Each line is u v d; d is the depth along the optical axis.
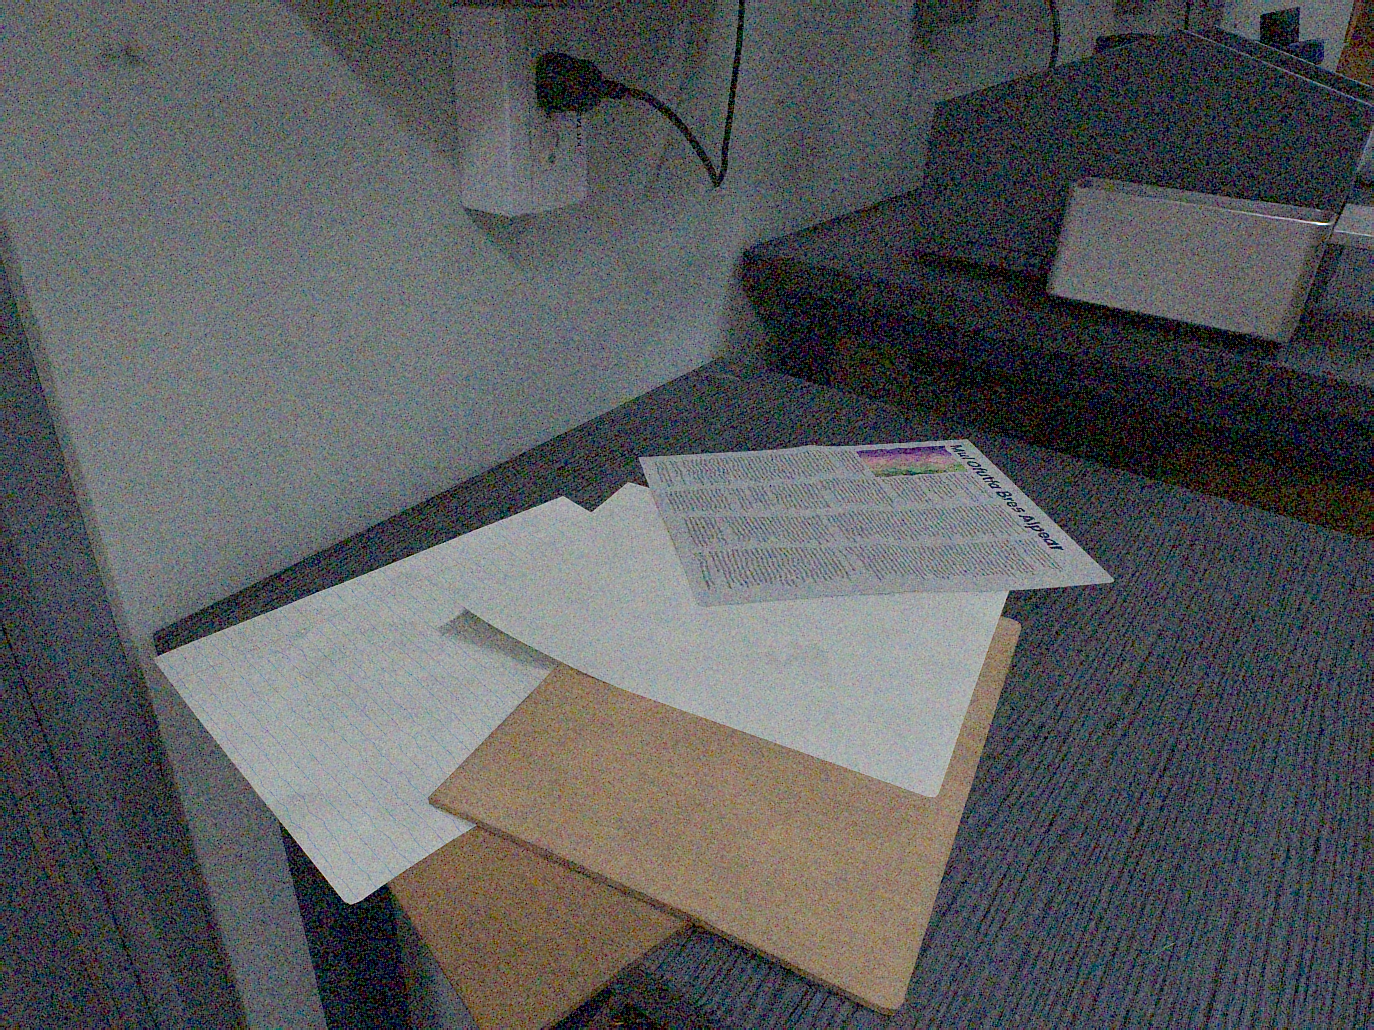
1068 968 0.380
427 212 0.618
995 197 0.838
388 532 0.641
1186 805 0.458
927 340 0.895
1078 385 0.832
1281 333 0.702
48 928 0.702
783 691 0.505
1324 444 0.741
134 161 0.464
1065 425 2.180
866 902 0.395
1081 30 1.620
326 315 0.580
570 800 0.434
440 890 0.395
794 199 1.002
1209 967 0.383
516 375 0.736
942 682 0.517
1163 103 0.740
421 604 0.571
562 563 0.613
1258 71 0.698
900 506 0.701
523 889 0.396
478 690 0.501
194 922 0.630
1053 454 0.791
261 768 0.449
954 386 1.666
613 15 0.699
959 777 0.457
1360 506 1.333
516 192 0.612
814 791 0.445
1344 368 0.705
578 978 0.364
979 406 1.838
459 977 0.364
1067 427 2.183
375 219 0.587
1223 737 0.501
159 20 0.454
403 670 0.512
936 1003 0.365
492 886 0.397
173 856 0.599
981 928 0.394
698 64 0.799
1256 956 0.388
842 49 0.986
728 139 0.752
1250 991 0.374
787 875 0.404
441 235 0.633
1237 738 0.501
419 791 0.440
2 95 0.412
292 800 0.433
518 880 0.400
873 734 0.479
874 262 0.907
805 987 0.368
